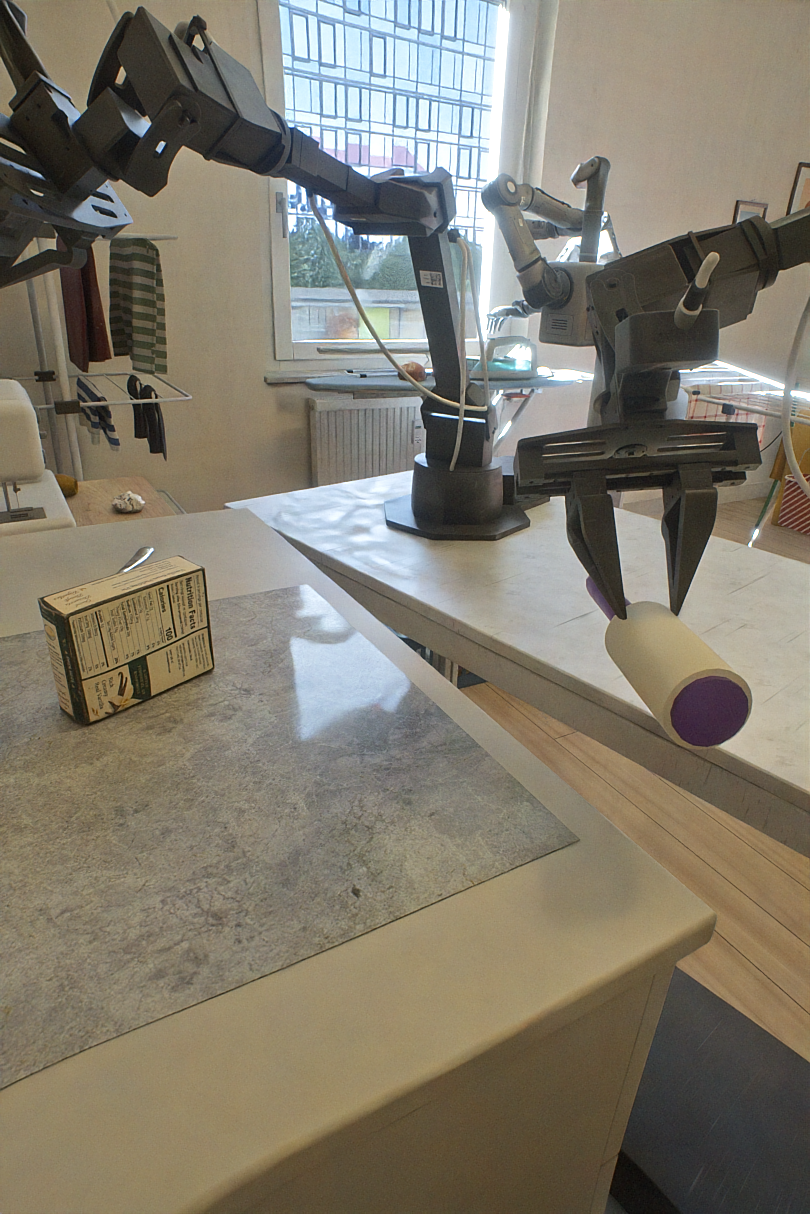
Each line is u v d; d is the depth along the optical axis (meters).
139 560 0.771
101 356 1.892
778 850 1.793
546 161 3.069
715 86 3.346
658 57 3.142
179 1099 0.282
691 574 0.446
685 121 3.337
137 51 0.469
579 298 2.239
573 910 0.378
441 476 0.970
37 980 0.325
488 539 0.966
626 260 0.476
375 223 0.741
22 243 0.566
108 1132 0.271
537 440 0.451
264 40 2.486
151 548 0.807
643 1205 0.920
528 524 1.022
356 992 0.330
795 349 0.502
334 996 0.327
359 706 0.540
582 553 0.472
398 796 0.451
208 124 0.498
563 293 2.231
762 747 0.561
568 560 0.912
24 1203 0.256
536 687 0.689
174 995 0.322
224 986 0.328
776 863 1.752
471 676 2.410
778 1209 0.885
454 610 0.763
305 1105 0.283
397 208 0.684
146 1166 0.262
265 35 2.483
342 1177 0.309
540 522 1.047
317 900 0.375
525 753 0.498
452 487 0.970
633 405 0.438
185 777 0.459
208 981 0.330
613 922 0.372
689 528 0.442
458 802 0.448
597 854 0.415
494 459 1.030
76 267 0.577
